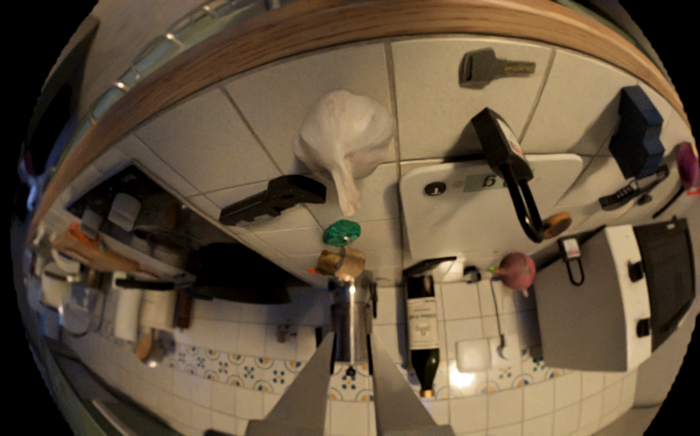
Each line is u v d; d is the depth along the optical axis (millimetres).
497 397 462
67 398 290
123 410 475
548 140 153
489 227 261
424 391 434
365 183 215
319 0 93
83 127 429
